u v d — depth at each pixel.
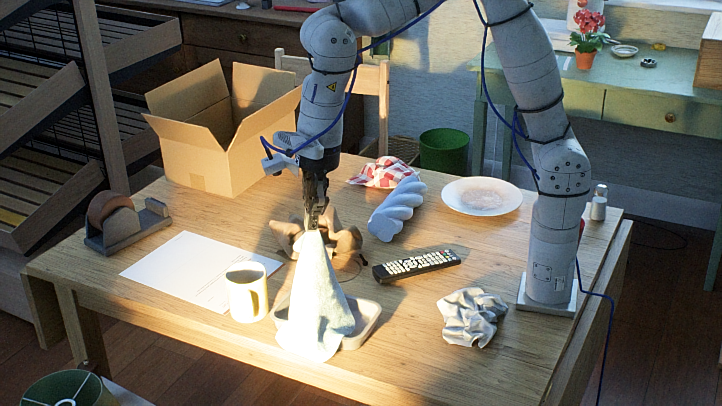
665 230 3.250
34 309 1.828
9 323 2.803
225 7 3.386
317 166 1.289
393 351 1.480
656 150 3.212
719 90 2.600
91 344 1.895
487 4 1.337
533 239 1.529
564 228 1.482
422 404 1.387
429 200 1.980
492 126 3.500
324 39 1.180
